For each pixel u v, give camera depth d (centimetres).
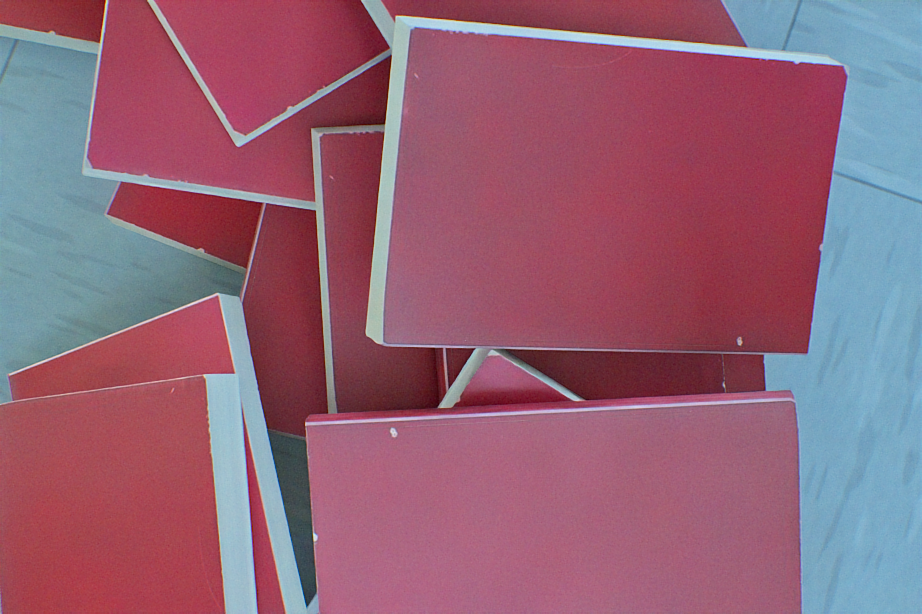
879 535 73.7
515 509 65.4
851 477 74.1
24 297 75.5
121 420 68.1
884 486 74.1
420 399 69.8
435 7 65.6
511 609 66.2
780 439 65.0
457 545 65.7
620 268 66.9
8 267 75.8
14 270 75.7
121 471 68.0
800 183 68.9
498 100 63.8
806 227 69.4
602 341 67.3
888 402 74.7
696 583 66.0
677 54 65.9
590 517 65.5
